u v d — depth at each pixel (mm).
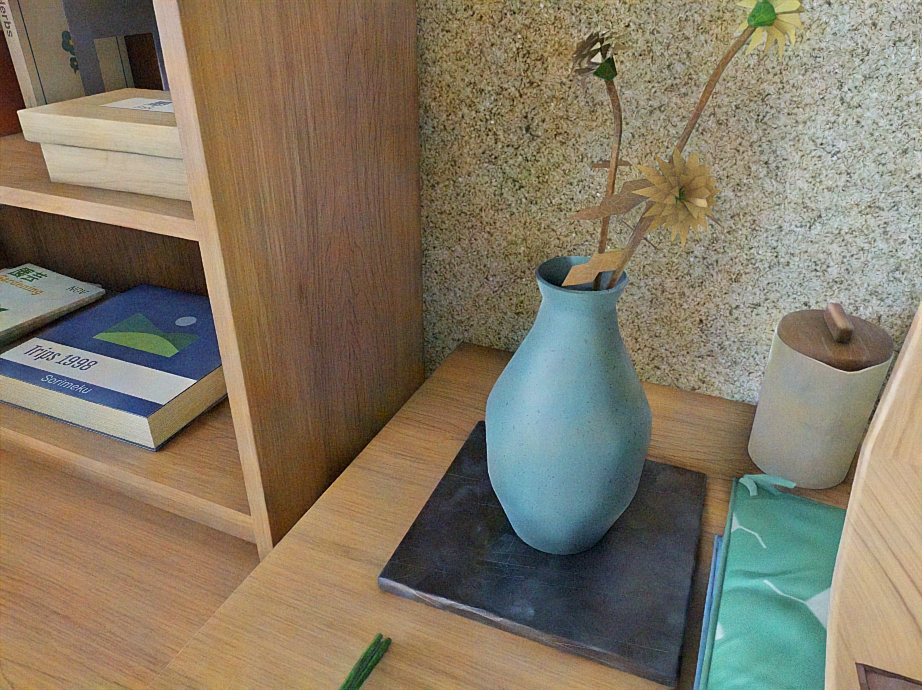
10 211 1081
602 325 453
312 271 612
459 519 567
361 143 643
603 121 685
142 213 518
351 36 594
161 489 682
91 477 764
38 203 562
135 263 1016
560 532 504
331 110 589
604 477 471
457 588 506
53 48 729
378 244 712
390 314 769
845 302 669
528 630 478
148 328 864
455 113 744
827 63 588
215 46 456
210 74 457
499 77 707
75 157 560
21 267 1073
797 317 612
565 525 494
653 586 508
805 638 375
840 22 571
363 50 615
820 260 661
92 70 685
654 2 620
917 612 326
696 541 548
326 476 711
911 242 623
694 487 603
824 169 625
